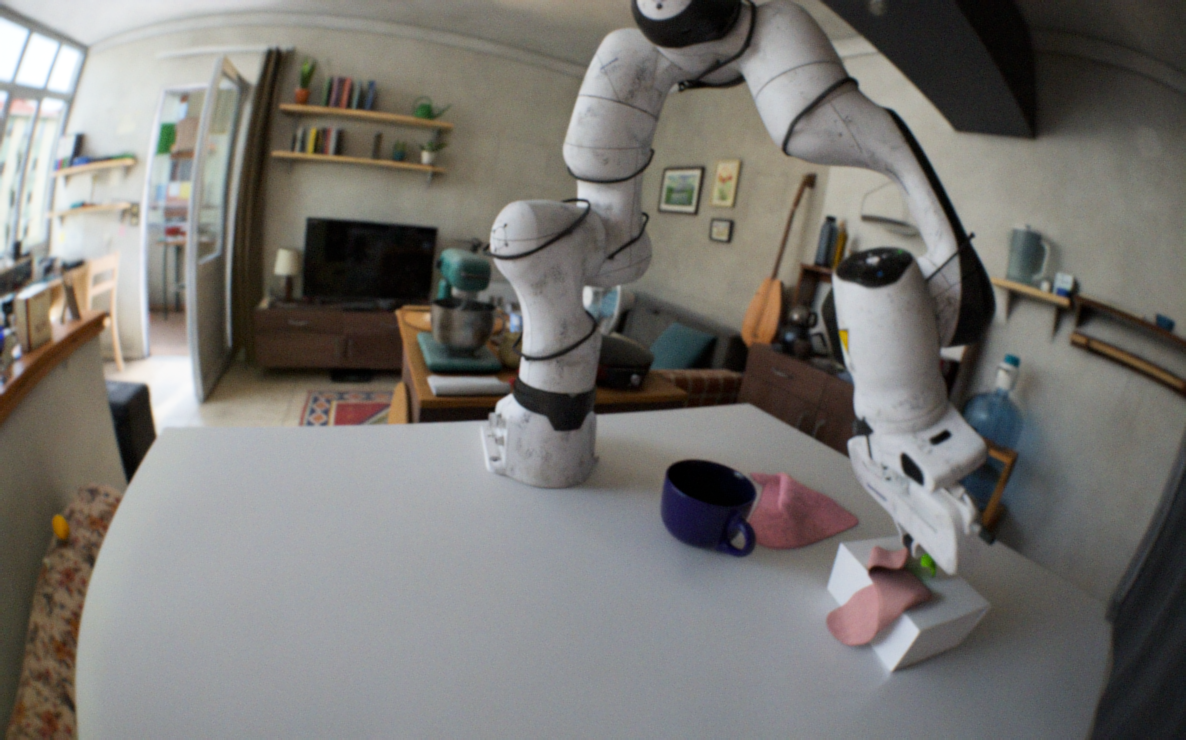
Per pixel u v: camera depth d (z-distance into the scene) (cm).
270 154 250.5
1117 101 80.7
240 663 24.4
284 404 240.3
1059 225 121.2
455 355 129.1
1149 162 74.2
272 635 28.7
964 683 32.6
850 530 63.5
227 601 29.7
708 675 36.0
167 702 16.2
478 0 224.5
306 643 29.6
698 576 50.2
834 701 32.9
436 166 314.1
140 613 22.1
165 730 13.4
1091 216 107.3
